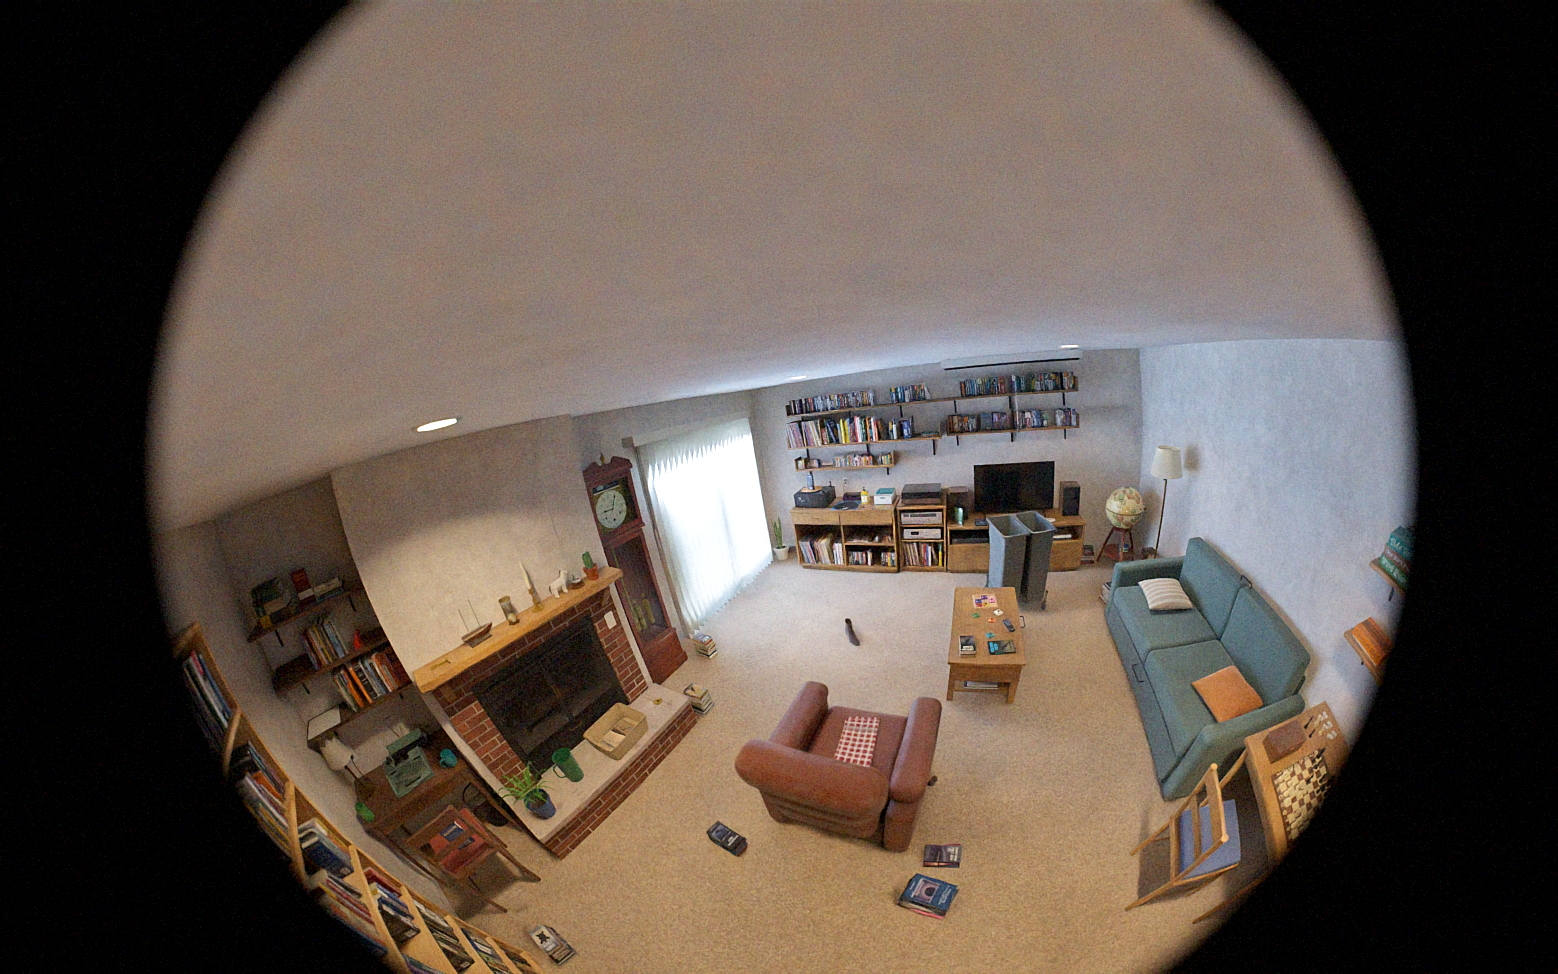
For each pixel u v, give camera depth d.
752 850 1.323
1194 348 1.716
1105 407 3.115
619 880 1.056
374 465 1.042
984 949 0.466
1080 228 0.247
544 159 0.116
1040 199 0.206
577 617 2.024
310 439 0.344
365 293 0.134
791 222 0.260
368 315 0.160
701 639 3.194
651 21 0.058
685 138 0.135
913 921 0.752
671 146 0.139
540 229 0.179
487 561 1.567
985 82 0.093
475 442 1.553
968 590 2.881
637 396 2.035
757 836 1.417
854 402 4.328
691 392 2.835
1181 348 1.919
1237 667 0.871
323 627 0.775
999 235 0.295
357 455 0.802
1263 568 0.937
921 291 0.542
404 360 0.286
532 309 0.312
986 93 0.101
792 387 4.802
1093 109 0.086
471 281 0.204
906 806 1.136
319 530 0.930
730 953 0.676
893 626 3.258
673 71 0.087
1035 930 0.449
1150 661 1.406
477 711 1.294
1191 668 1.123
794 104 0.121
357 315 0.149
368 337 0.190
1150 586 1.892
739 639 3.461
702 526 3.877
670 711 2.198
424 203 0.099
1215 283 0.297
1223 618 1.167
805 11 0.063
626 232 0.223
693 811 1.603
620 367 0.853
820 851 1.280
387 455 1.106
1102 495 3.322
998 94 0.100
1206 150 0.063
